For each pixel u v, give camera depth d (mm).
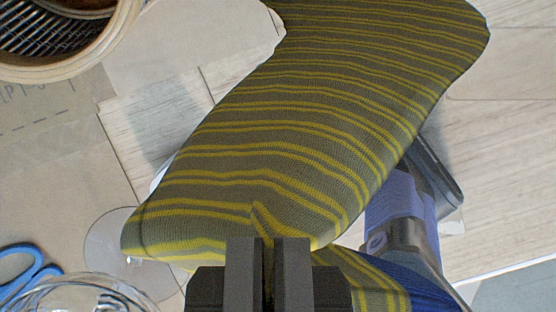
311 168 204
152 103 623
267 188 197
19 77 489
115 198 646
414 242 478
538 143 609
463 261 643
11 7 560
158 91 619
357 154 216
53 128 632
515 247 636
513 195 623
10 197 653
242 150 220
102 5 589
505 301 1660
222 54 603
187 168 219
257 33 596
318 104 237
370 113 237
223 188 207
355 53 282
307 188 197
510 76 595
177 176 217
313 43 295
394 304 211
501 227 632
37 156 641
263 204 192
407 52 287
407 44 294
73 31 563
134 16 476
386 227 493
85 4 590
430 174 581
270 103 243
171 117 625
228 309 165
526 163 614
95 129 630
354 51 284
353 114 233
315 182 200
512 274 1641
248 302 166
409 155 581
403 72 270
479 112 605
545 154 611
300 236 185
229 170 213
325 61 273
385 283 215
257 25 594
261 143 219
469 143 613
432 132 612
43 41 541
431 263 451
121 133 632
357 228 641
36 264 663
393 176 549
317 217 191
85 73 616
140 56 609
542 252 636
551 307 1657
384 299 210
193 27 598
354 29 308
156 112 625
